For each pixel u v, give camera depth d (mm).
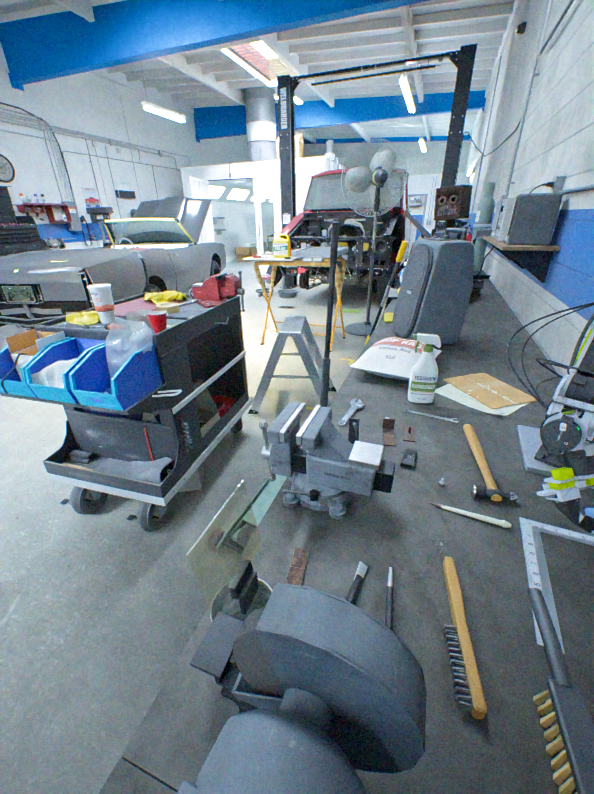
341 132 14338
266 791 272
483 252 4193
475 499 878
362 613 360
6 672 1276
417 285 1808
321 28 6267
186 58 7737
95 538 1808
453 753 465
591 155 1605
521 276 2546
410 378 1319
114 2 5536
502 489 908
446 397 1370
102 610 1473
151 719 503
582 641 583
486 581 682
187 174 10303
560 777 433
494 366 1639
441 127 12713
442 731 485
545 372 1566
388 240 5298
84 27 5852
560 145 2094
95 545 1769
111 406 1374
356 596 654
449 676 543
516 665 554
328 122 10246
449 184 6275
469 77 5594
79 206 8319
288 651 348
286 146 6923
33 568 1658
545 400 1333
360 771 452
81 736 1113
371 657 331
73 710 1173
